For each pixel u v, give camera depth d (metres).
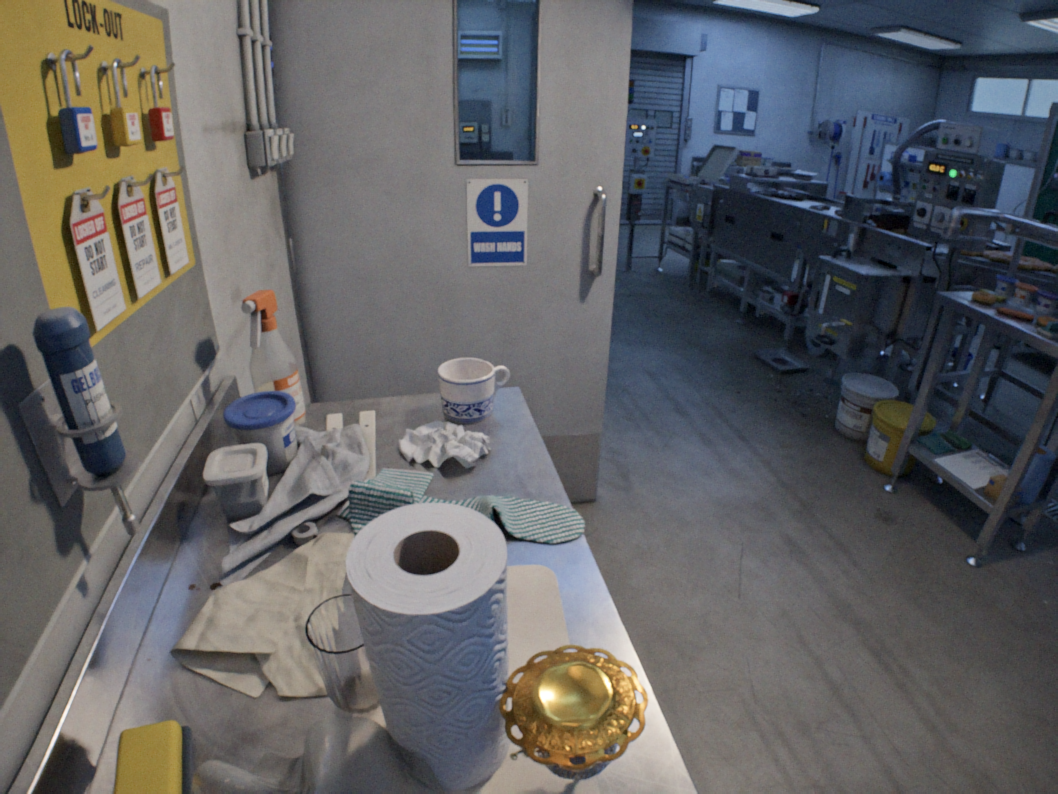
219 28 0.918
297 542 0.674
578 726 0.352
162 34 0.643
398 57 1.386
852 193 8.264
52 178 0.426
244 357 1.086
